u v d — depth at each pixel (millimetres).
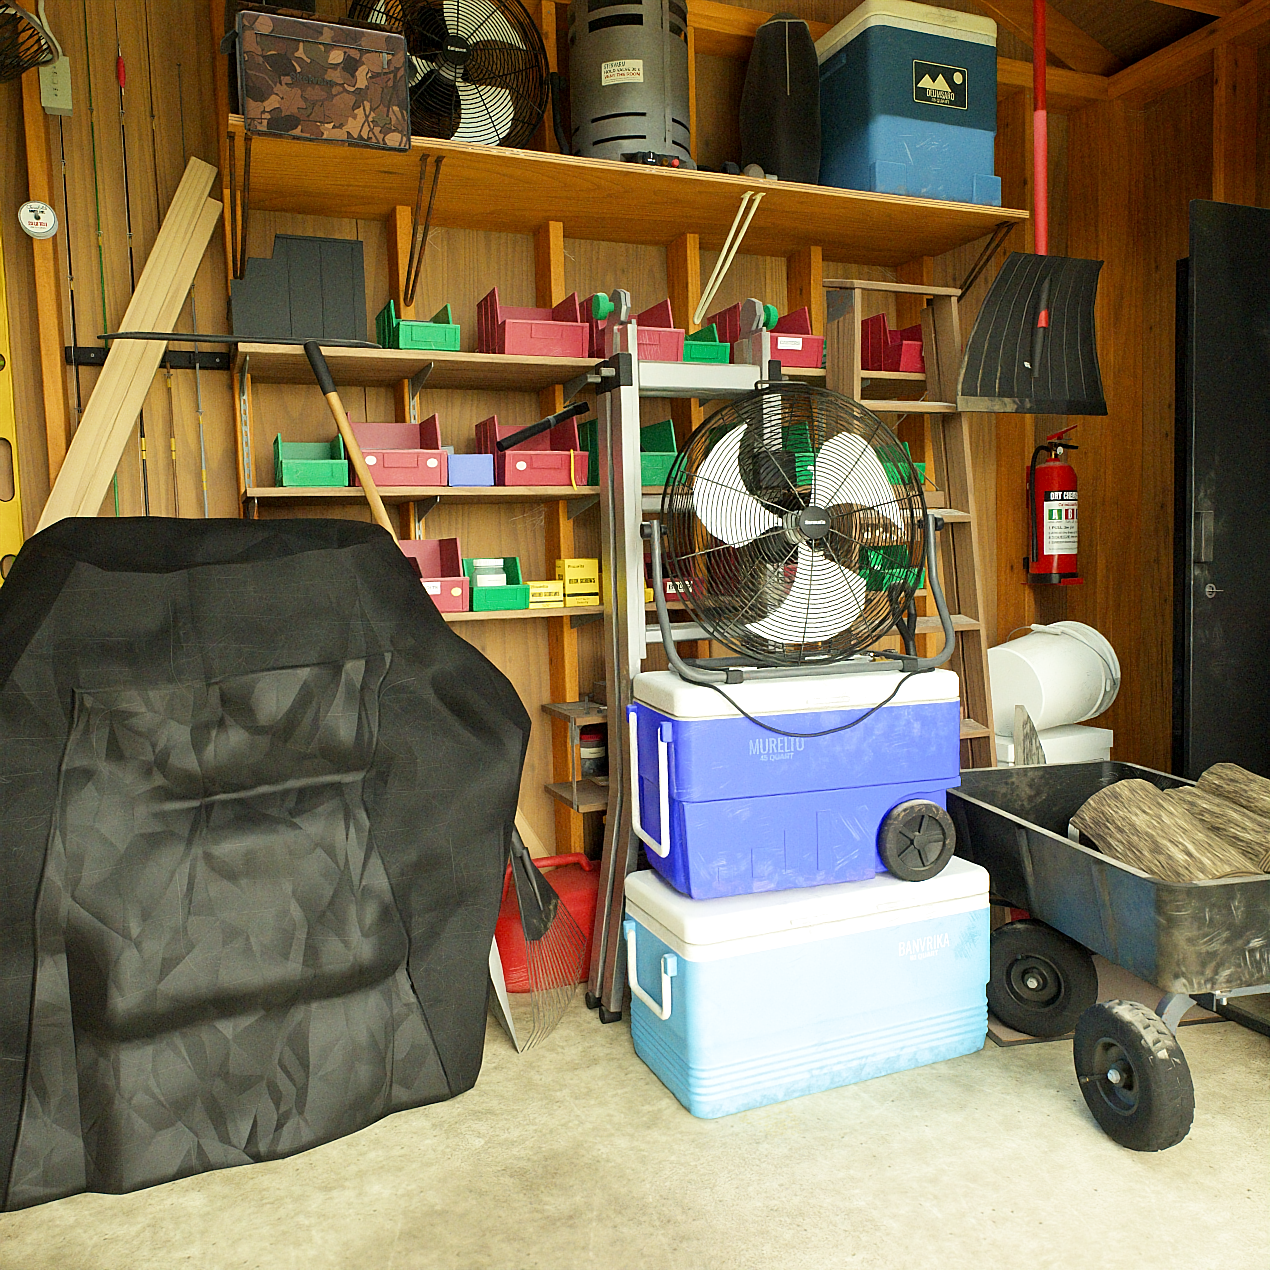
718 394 2558
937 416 2896
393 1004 2081
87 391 2530
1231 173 3152
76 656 1844
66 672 1829
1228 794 2065
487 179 2481
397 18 2386
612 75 2520
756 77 2837
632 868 2434
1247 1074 2138
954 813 2477
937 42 2764
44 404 2378
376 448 2522
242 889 1937
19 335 2470
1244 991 1921
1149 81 3366
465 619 2488
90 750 1868
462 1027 2122
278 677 1954
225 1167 1909
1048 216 3615
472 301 2873
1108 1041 1908
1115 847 1967
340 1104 1993
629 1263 1626
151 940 1833
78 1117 1856
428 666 2132
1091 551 3630
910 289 2733
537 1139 1979
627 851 2428
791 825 2082
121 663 1859
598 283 3008
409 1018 2088
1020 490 3491
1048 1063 2208
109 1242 1715
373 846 2025
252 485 2554
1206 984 1829
